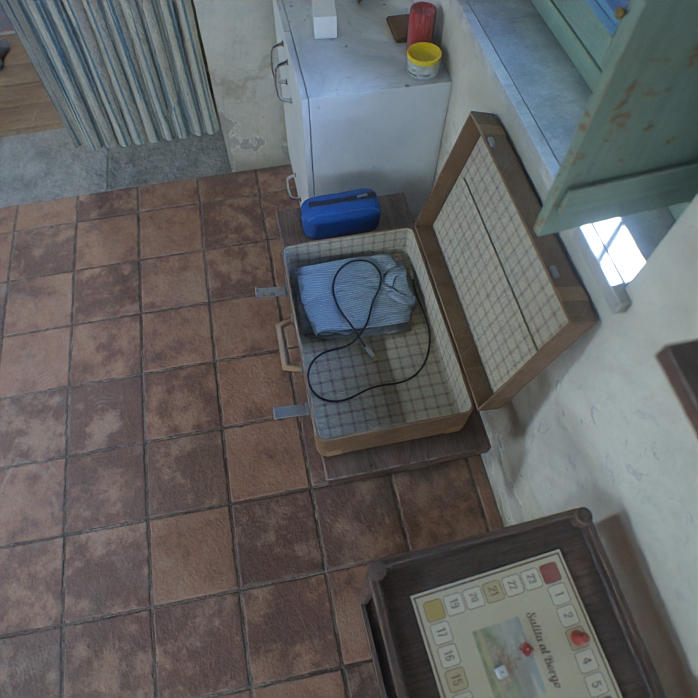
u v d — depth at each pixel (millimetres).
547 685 827
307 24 1530
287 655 1467
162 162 2352
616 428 953
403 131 1525
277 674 1445
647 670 822
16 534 1608
